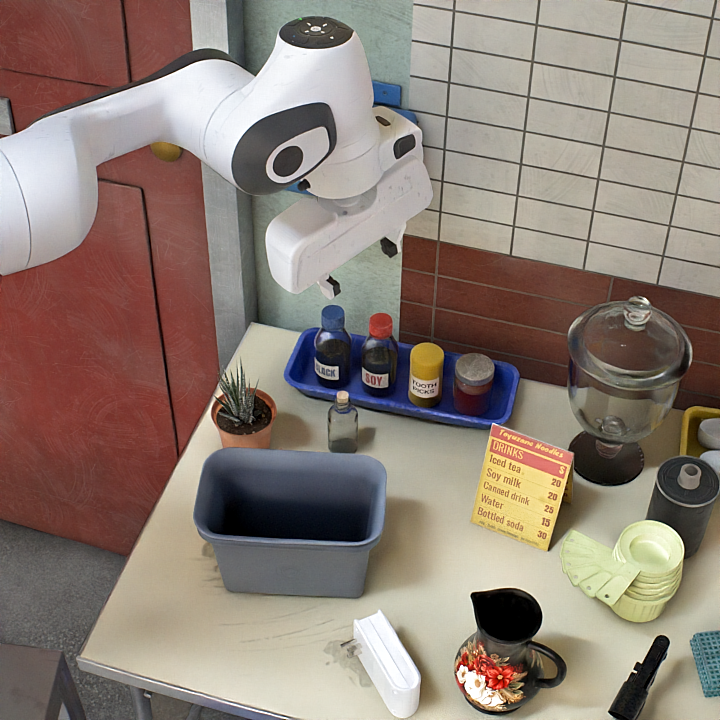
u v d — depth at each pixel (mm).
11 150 926
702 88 1405
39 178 923
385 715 1276
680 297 1604
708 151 1456
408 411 1606
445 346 1756
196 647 1320
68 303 1826
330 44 1089
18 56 1548
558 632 1378
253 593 1386
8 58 1553
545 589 1425
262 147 1070
